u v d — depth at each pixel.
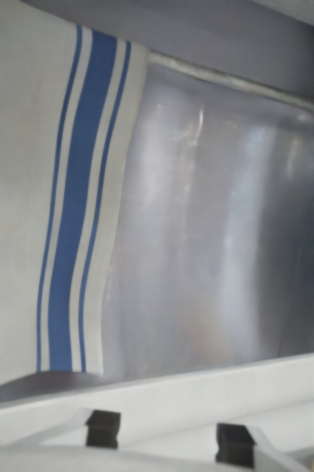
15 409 0.319
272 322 0.452
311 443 0.429
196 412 0.414
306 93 0.395
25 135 0.238
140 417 0.380
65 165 0.254
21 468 0.056
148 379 0.387
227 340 0.425
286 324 0.464
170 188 0.347
